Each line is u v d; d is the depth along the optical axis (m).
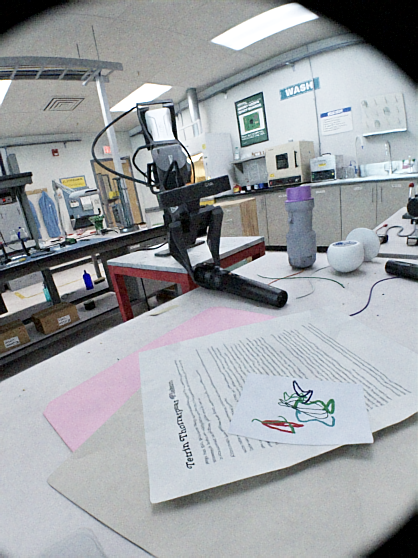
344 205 3.106
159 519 0.162
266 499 0.163
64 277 5.153
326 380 0.252
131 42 2.643
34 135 5.027
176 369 0.314
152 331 0.425
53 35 2.165
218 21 2.463
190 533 0.151
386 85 2.704
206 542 0.145
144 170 6.446
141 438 0.229
